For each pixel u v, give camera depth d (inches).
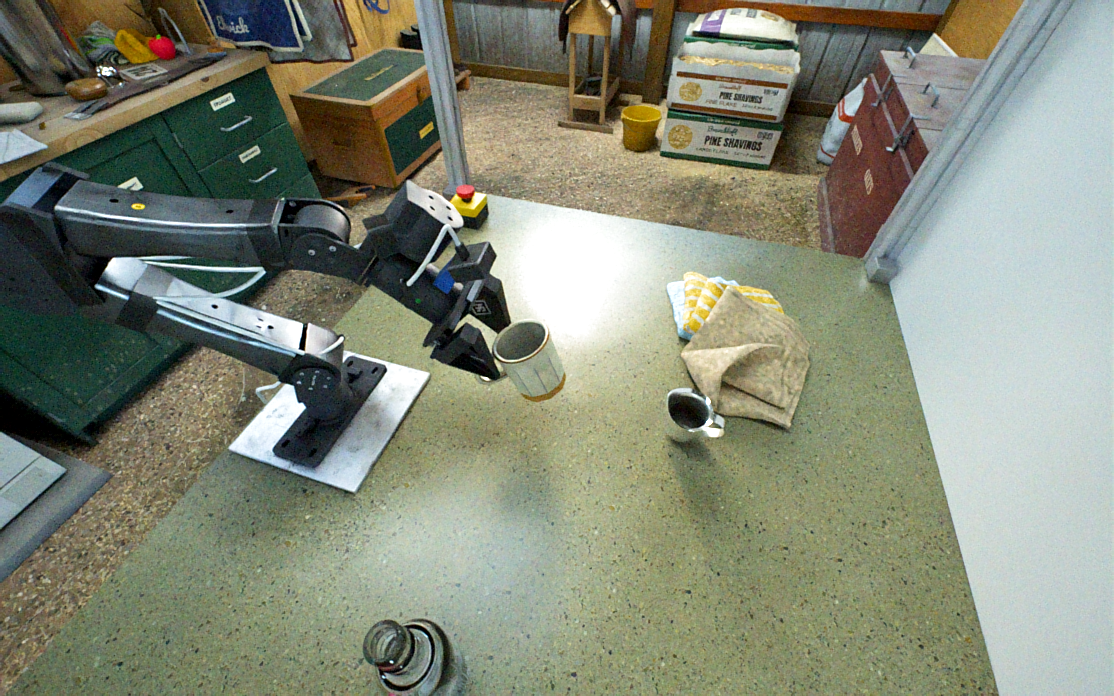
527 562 22.09
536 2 139.46
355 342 31.81
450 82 37.56
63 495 55.81
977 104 27.51
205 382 69.69
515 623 20.37
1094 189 19.72
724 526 23.24
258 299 82.44
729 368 28.70
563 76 150.82
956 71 73.16
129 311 18.36
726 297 29.57
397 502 24.11
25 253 15.64
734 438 26.66
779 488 24.60
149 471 59.98
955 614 20.58
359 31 118.20
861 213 73.12
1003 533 20.21
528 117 136.59
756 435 26.79
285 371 22.93
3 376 50.97
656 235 40.39
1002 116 26.97
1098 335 18.01
